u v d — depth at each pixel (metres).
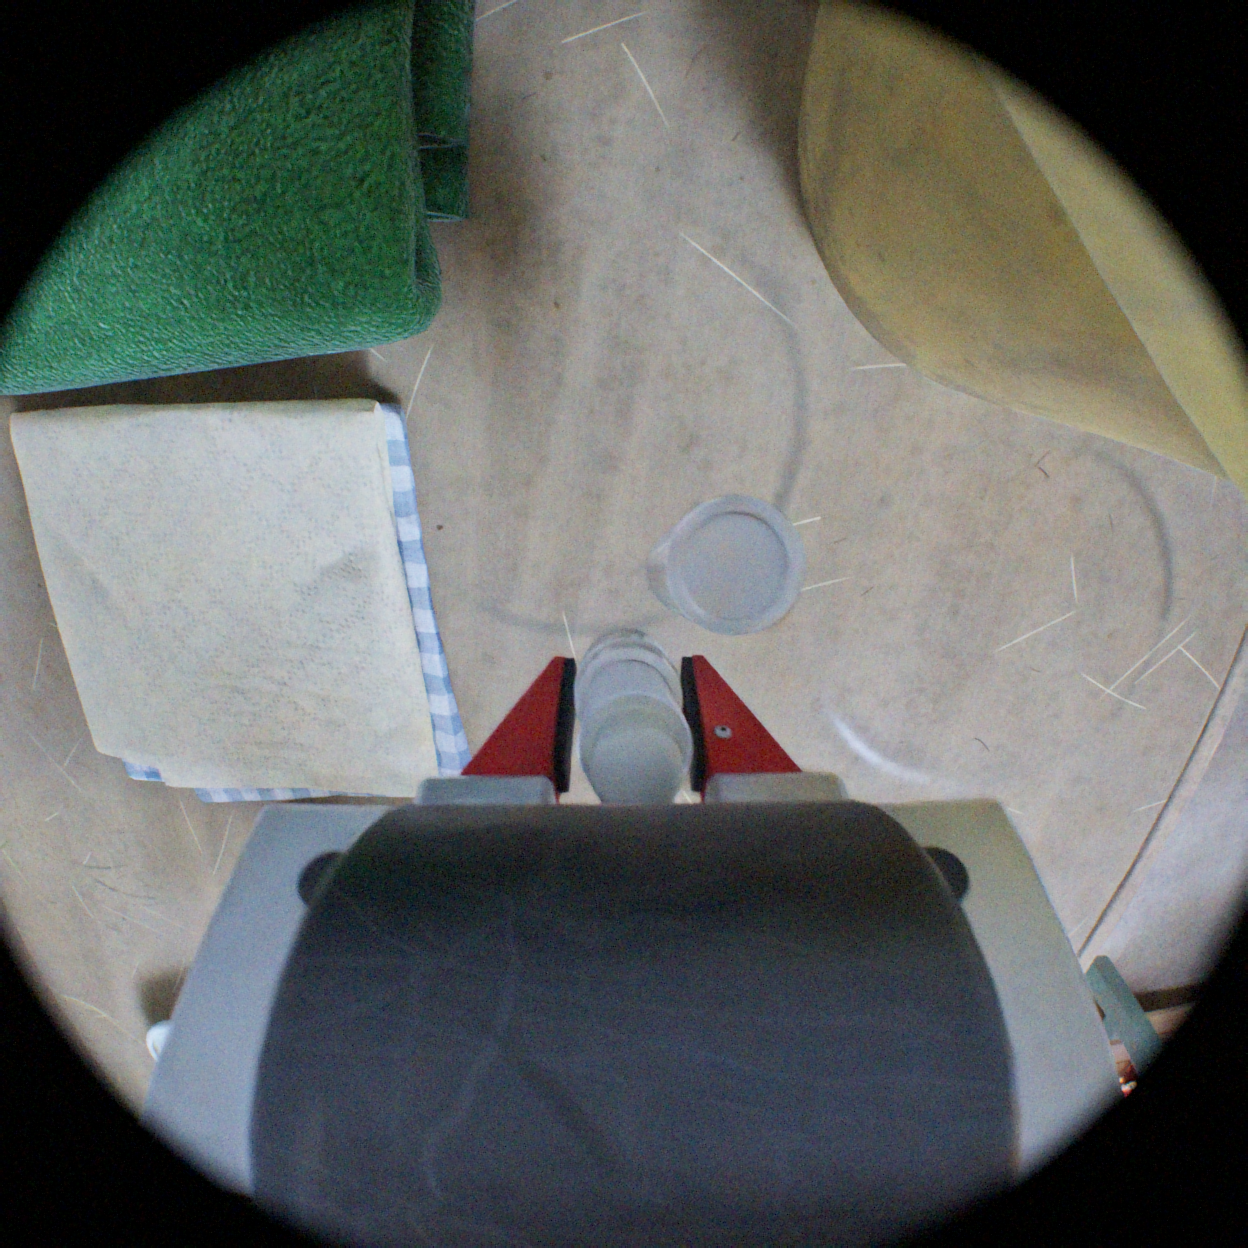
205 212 0.130
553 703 0.104
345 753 0.232
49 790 0.264
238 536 0.200
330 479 0.186
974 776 0.232
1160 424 0.077
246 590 0.208
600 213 0.168
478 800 0.084
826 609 0.210
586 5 0.145
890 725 0.226
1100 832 0.241
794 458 0.192
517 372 0.186
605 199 0.167
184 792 0.256
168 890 0.282
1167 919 1.429
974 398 0.181
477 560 0.209
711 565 0.087
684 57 0.150
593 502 0.200
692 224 0.168
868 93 0.084
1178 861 1.351
